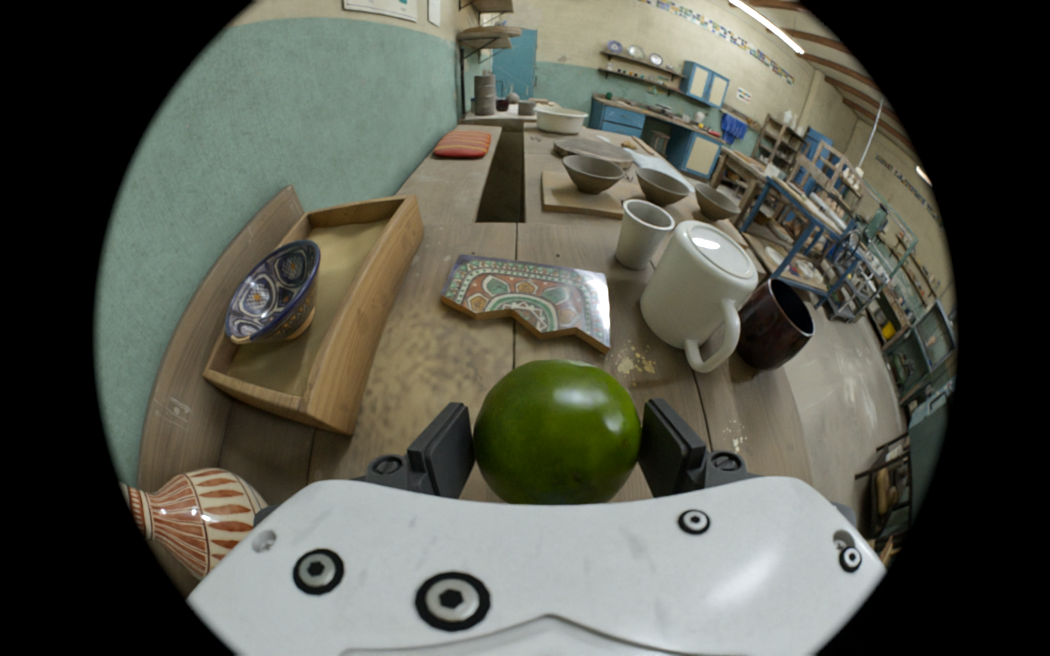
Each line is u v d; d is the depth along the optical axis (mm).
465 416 101
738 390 197
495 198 1435
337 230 250
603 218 489
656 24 1348
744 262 164
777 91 1465
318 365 129
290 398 115
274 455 139
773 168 1218
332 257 227
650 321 228
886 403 934
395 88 408
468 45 856
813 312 1568
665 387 199
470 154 693
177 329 86
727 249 171
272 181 191
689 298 178
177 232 72
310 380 123
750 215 1493
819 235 1402
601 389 86
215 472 70
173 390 75
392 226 207
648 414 91
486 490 152
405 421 174
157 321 63
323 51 148
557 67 2160
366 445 160
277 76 106
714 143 2327
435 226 305
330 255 227
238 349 153
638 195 544
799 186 1476
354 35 181
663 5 1034
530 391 86
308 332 178
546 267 252
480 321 226
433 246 282
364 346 180
